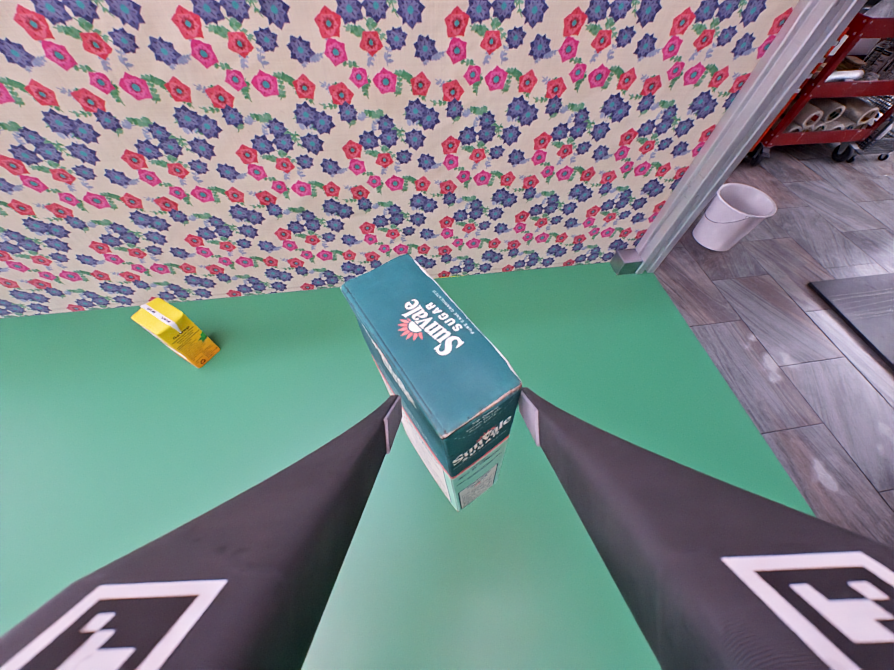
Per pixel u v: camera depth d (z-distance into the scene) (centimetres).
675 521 5.4
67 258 49.6
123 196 43.5
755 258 188.9
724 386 54.8
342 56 35.3
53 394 49.9
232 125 38.9
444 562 40.3
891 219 214.0
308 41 33.9
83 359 53.2
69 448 45.8
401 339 14.2
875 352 155.8
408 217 53.1
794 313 167.5
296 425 48.7
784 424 135.0
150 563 5.2
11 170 39.1
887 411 139.8
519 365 55.5
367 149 43.5
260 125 39.3
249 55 34.0
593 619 37.9
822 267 186.9
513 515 43.3
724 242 185.4
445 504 43.7
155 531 40.9
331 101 38.5
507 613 37.9
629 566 5.6
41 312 57.2
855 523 116.0
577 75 40.2
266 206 47.8
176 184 43.3
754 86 43.1
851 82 202.6
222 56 33.8
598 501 6.8
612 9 35.6
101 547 39.8
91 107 35.5
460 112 41.6
